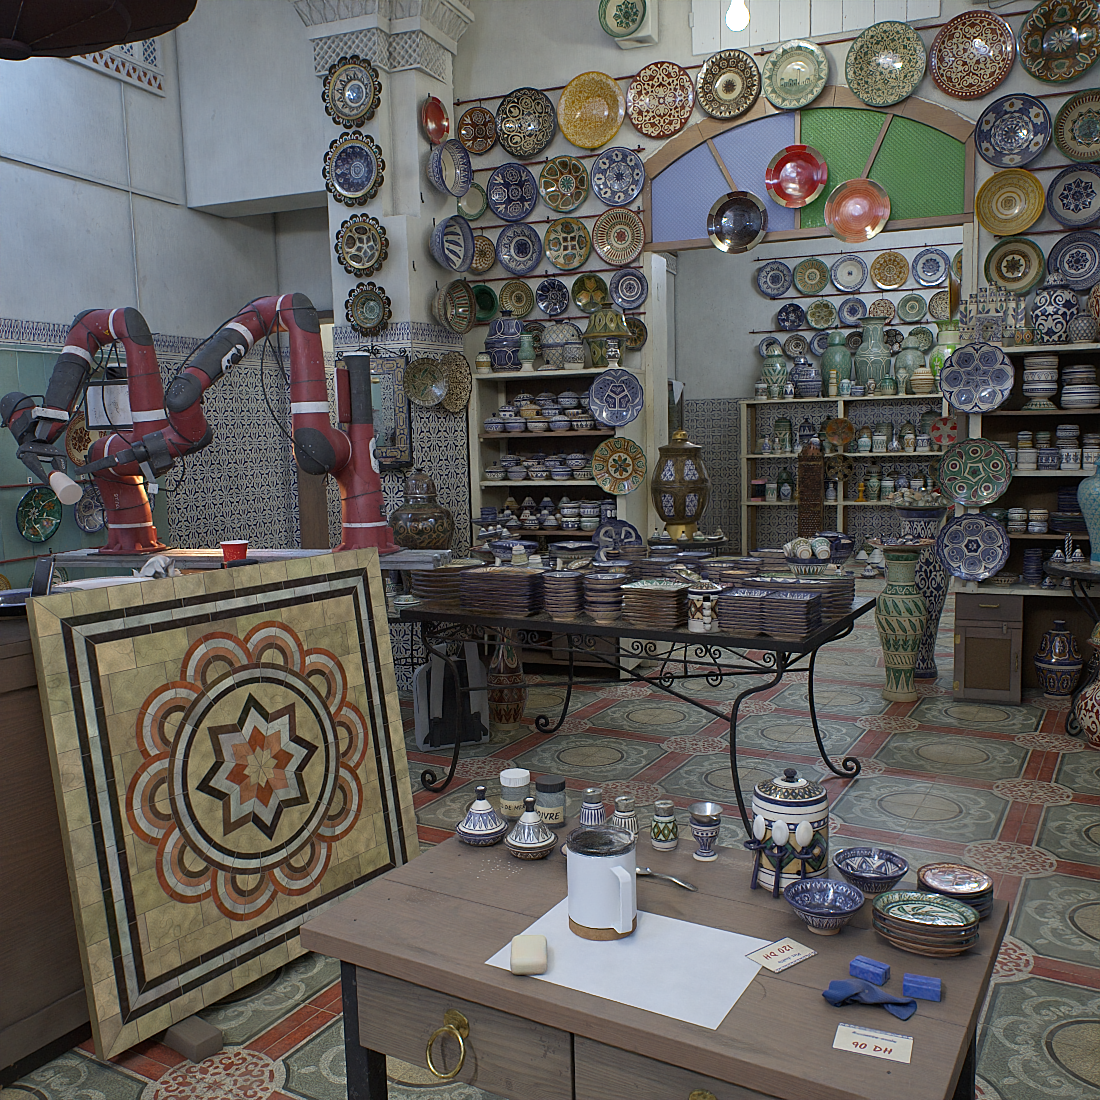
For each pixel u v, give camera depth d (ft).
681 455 17.375
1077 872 10.185
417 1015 4.274
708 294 35.406
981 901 4.321
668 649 20.080
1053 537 15.546
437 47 17.530
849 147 17.132
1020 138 16.104
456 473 18.468
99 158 16.830
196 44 18.266
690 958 4.115
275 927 8.476
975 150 16.427
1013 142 16.150
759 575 11.710
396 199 17.459
